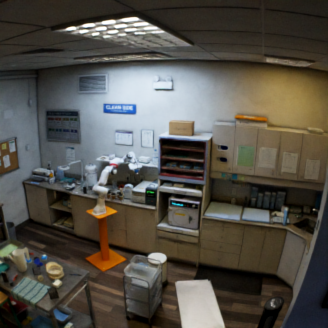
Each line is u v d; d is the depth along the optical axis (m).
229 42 2.188
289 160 3.591
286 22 1.234
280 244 3.631
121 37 1.966
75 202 4.693
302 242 3.254
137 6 1.183
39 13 1.124
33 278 2.452
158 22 1.557
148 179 4.797
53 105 5.113
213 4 1.105
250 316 3.085
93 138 4.973
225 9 1.171
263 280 3.788
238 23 1.442
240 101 3.951
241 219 3.810
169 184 4.086
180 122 3.911
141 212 4.271
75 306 3.246
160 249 4.341
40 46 2.195
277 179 3.736
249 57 3.193
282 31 1.473
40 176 5.245
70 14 1.239
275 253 3.689
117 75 4.507
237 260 3.923
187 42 2.175
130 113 4.586
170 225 4.193
